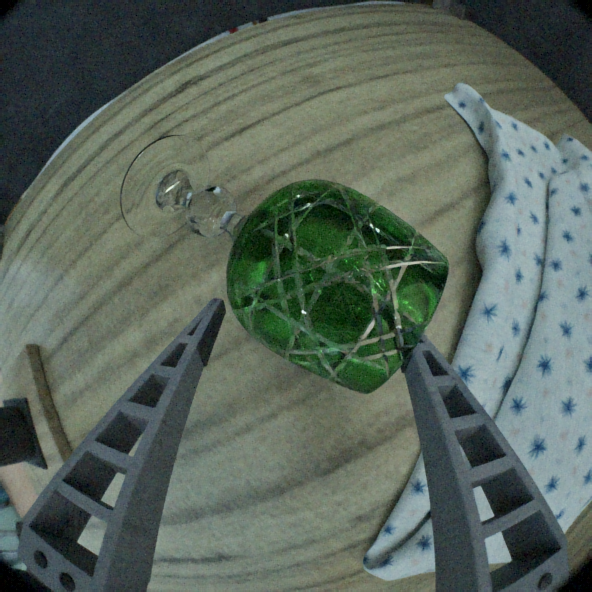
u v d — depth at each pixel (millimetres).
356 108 171
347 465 123
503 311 107
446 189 149
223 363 143
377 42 195
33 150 195
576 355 81
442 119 162
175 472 131
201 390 141
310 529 115
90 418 145
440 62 181
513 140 149
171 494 128
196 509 124
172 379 60
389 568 78
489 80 171
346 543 109
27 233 203
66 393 152
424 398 59
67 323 164
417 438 122
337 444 127
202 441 135
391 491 116
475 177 149
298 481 124
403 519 99
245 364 142
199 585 103
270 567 108
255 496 124
